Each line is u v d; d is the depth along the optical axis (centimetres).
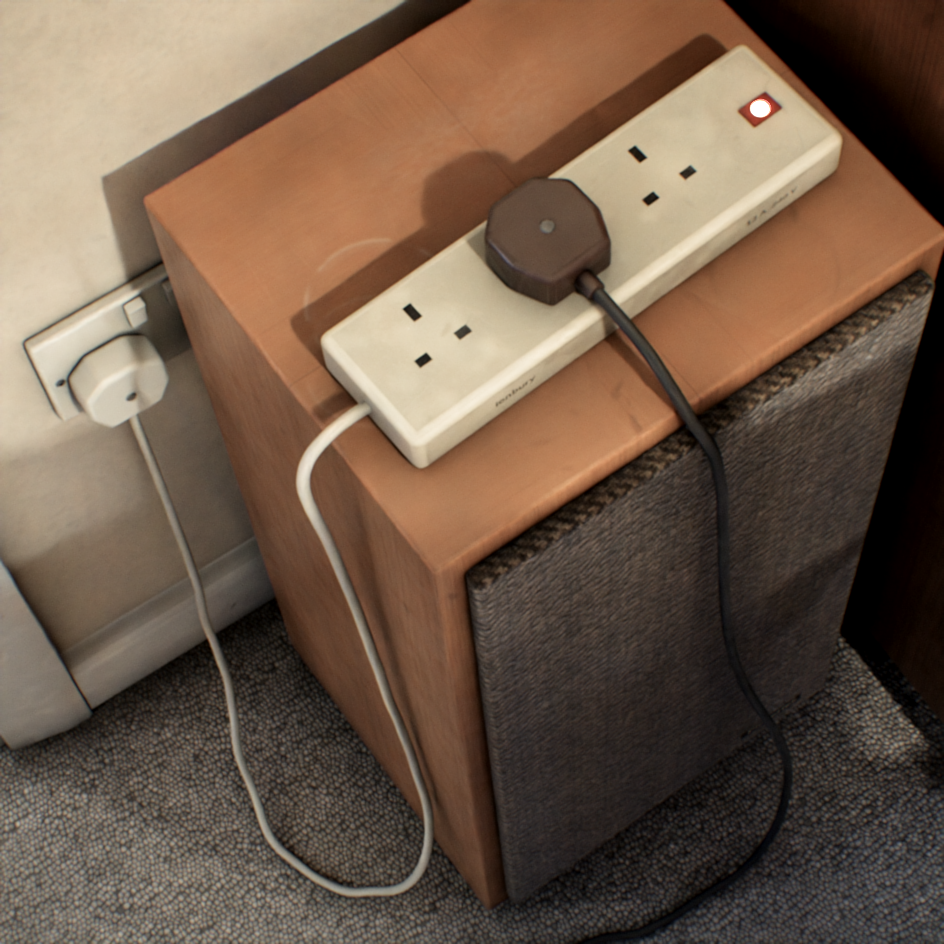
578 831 144.2
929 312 116.4
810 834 153.8
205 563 155.2
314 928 152.7
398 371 99.3
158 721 159.6
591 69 109.3
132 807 157.0
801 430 109.5
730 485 109.4
